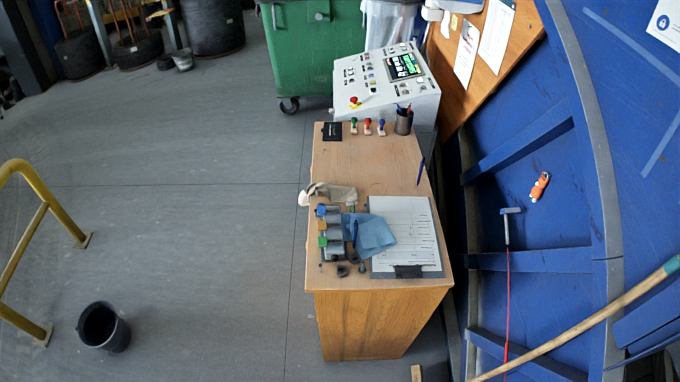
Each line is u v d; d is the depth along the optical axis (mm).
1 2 2981
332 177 1194
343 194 1128
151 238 2173
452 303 1732
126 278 1930
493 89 1152
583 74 641
